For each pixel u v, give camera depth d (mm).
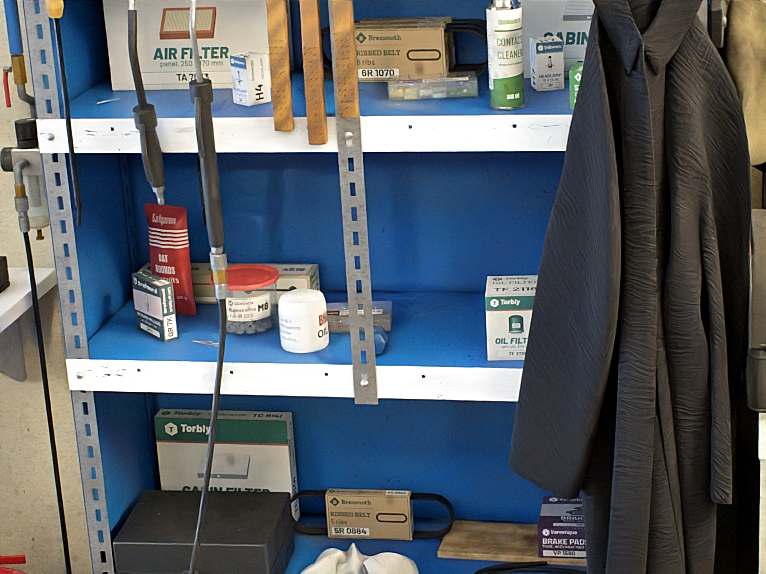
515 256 2942
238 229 3027
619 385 2481
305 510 3182
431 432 3080
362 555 2931
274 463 3099
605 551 2641
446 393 2662
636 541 2529
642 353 2453
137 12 2777
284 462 3095
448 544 3007
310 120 2542
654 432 2501
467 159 2903
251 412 3113
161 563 2869
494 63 2521
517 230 2926
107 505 2962
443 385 2658
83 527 3590
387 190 2949
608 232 2388
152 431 3181
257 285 2801
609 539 2545
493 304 2641
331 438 3124
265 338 2819
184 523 2922
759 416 2507
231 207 3016
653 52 2355
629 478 2506
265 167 2979
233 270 2877
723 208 2467
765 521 2561
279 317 2751
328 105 2636
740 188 2435
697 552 2590
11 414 3536
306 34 2505
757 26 2538
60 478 3562
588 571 2663
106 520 2860
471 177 2912
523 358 2665
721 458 2493
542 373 2557
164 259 2910
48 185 2683
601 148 2377
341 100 2516
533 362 2559
